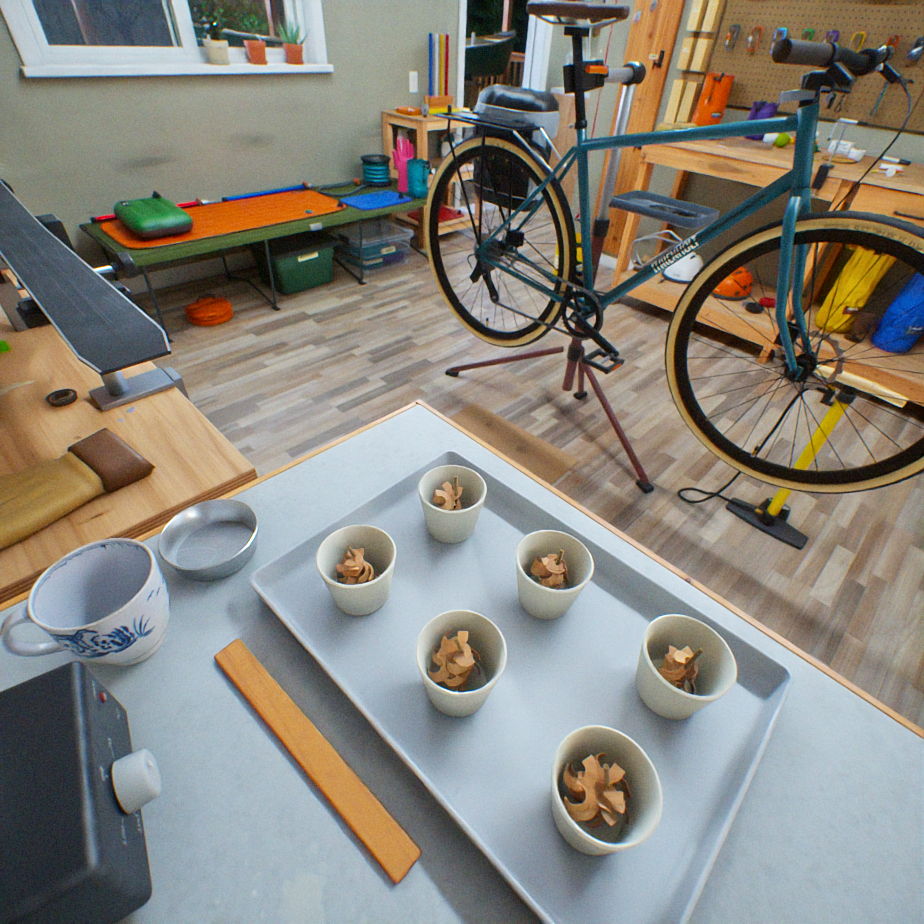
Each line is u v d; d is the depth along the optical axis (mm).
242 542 389
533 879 246
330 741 290
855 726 311
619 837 253
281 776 276
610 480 1941
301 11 2925
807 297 2798
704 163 2446
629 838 238
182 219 2446
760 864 257
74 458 558
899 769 294
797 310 1247
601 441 2120
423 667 293
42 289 579
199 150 2835
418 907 238
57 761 215
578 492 1882
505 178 1714
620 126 1578
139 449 606
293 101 3049
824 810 276
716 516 1824
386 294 3117
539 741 293
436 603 358
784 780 286
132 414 656
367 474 459
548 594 322
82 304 556
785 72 2516
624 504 1847
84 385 699
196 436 629
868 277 2368
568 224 1524
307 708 303
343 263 3463
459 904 240
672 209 1642
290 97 3027
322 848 253
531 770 281
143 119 2598
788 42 777
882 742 305
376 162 3291
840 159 2262
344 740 291
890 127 2358
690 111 2841
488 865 251
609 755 266
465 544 400
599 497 1868
